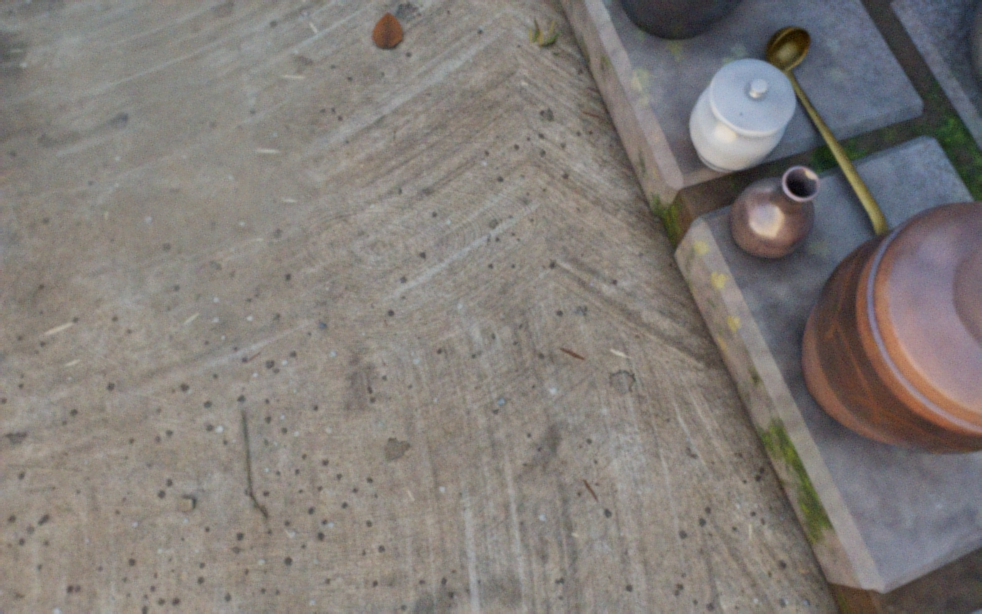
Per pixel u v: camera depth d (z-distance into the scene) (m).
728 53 0.913
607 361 0.915
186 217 0.962
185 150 0.992
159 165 0.984
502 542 0.847
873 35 0.926
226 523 0.848
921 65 0.928
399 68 1.037
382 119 1.012
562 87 1.033
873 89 0.902
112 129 0.999
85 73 1.025
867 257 0.630
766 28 0.926
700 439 0.888
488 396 0.898
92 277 0.935
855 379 0.619
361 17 1.062
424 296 0.936
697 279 0.888
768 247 0.773
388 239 0.958
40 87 1.017
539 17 1.068
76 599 0.821
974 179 0.880
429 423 0.887
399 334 0.920
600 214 0.975
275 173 0.984
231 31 1.051
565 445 0.882
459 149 1.000
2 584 0.824
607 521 0.857
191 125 1.004
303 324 0.922
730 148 0.785
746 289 0.820
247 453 0.872
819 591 0.838
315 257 0.949
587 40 0.991
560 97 1.028
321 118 1.011
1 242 0.947
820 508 0.775
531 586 0.834
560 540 0.849
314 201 0.973
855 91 0.900
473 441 0.882
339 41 1.049
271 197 0.973
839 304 0.635
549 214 0.974
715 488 0.870
